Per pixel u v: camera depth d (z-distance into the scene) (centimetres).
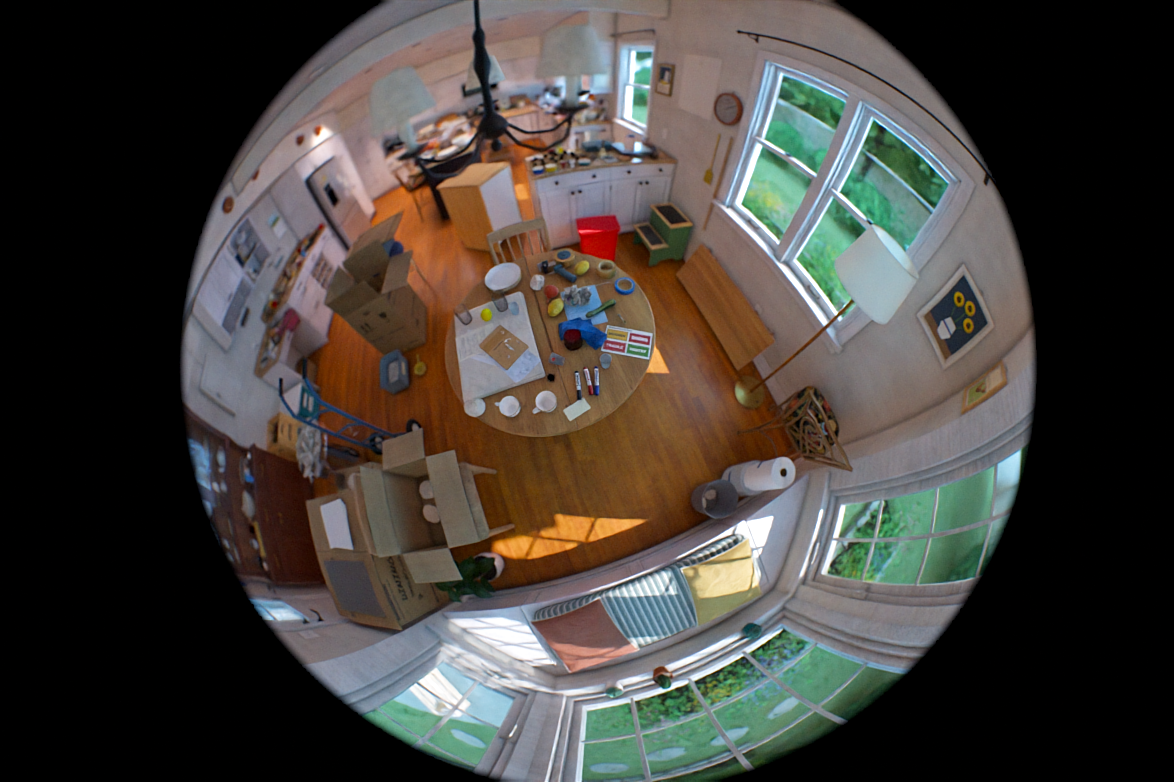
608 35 134.9
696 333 215.9
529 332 120.6
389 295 154.0
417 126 313.6
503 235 146.1
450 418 178.5
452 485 91.5
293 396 137.0
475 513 112.1
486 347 116.1
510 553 139.6
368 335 162.9
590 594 97.5
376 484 81.2
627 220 249.9
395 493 91.7
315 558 85.7
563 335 121.9
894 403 85.6
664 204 226.9
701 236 217.1
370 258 148.6
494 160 377.2
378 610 50.3
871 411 103.0
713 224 194.7
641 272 244.6
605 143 195.2
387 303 151.0
